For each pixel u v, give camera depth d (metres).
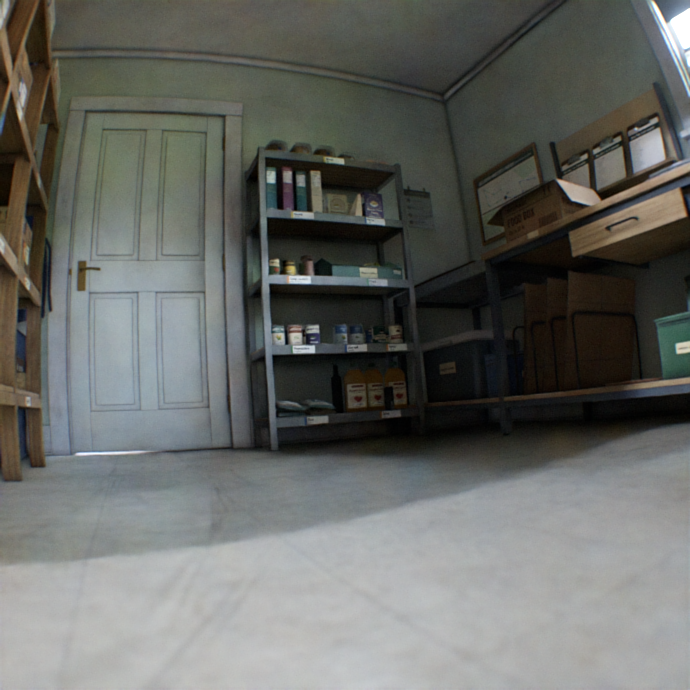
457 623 0.402
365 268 2.894
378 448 2.311
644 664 0.253
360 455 2.053
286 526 0.861
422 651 0.355
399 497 1.065
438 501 0.979
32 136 1.519
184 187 2.928
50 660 0.314
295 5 2.662
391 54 3.236
